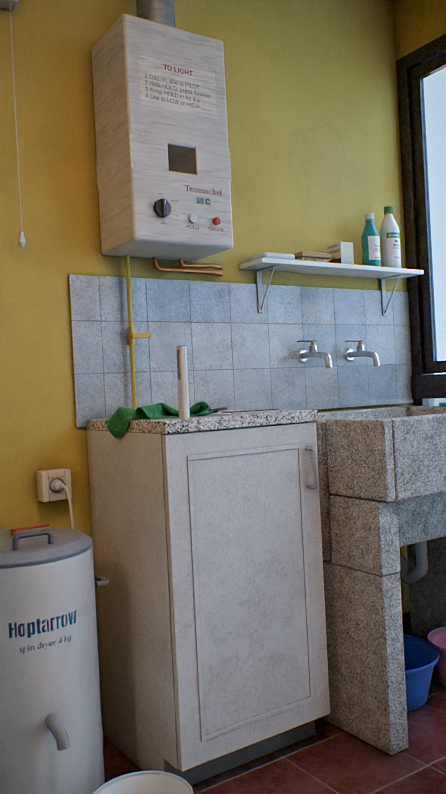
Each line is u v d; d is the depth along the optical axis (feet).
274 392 7.781
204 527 5.498
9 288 6.222
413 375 9.001
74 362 6.509
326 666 6.148
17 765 4.873
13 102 6.284
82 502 6.545
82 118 6.643
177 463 5.380
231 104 7.593
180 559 5.373
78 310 6.544
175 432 5.356
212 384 7.336
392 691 5.936
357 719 6.226
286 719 5.892
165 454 5.334
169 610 5.381
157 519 5.472
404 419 5.964
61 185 6.511
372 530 5.974
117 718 6.266
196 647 5.431
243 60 7.696
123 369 6.781
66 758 5.022
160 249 6.560
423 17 8.630
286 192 7.981
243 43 7.702
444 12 8.371
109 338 6.709
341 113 8.481
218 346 7.389
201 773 5.688
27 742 4.888
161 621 5.489
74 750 5.074
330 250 8.054
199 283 7.280
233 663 5.615
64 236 6.515
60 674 5.011
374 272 8.231
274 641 5.844
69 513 6.473
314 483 6.126
